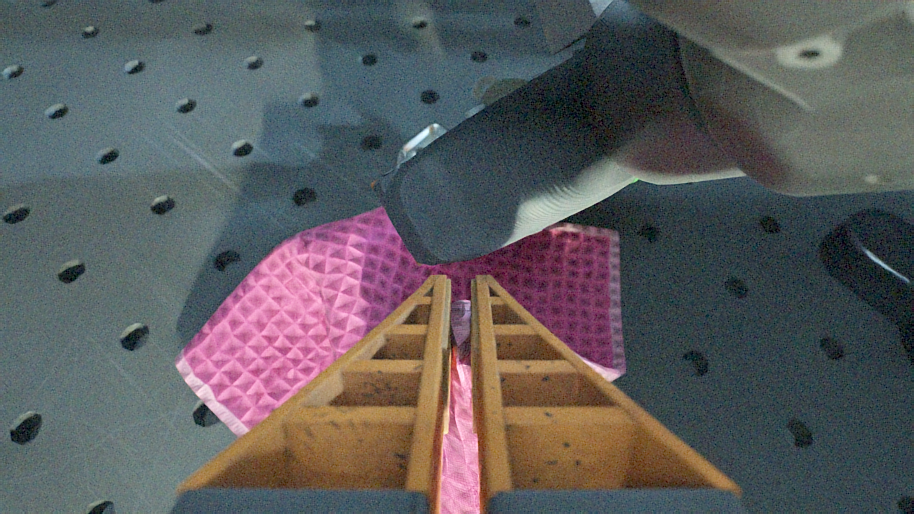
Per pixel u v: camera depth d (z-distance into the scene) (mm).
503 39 336
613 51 101
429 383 79
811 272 256
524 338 95
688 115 89
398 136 285
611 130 109
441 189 114
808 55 51
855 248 239
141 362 211
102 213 247
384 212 224
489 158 112
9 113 276
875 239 240
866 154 65
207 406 213
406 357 97
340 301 196
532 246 250
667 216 269
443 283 115
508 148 111
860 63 53
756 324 239
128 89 291
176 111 287
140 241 240
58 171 258
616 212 268
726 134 79
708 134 90
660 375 223
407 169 117
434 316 100
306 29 334
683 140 95
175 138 274
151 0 339
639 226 266
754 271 254
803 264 259
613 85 102
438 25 339
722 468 204
